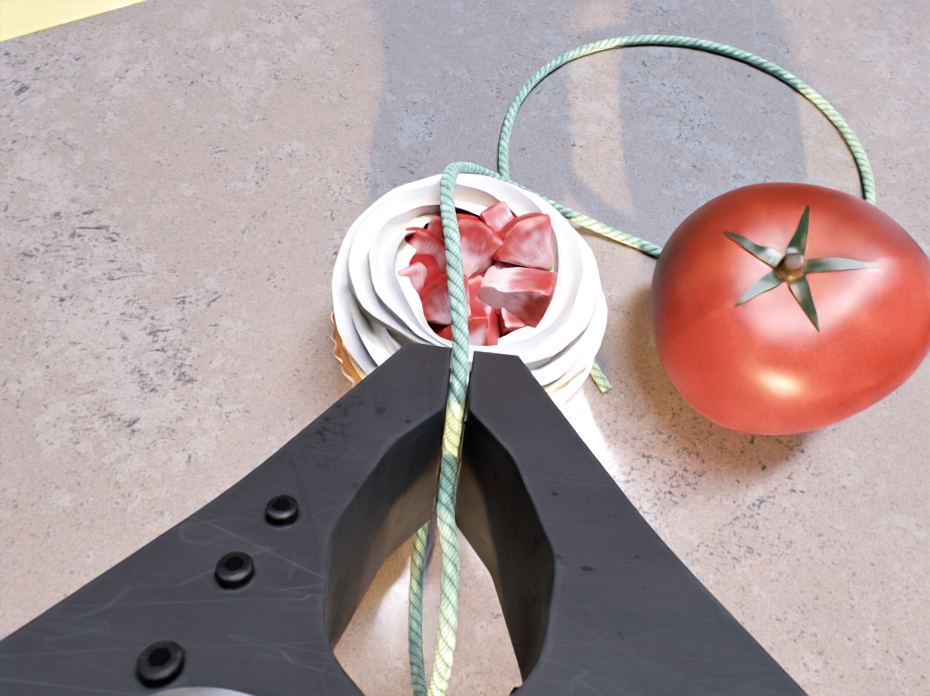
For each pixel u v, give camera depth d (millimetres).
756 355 138
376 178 203
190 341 173
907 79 251
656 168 217
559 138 219
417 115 217
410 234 140
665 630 69
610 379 181
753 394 141
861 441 181
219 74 216
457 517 114
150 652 59
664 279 157
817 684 152
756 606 158
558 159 215
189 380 168
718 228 148
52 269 178
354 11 236
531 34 240
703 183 217
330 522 78
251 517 77
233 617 65
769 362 137
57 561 147
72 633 62
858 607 161
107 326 173
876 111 241
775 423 145
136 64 214
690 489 169
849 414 143
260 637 64
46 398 163
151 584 68
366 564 96
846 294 135
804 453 177
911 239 141
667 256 159
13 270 177
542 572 82
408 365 113
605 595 73
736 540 165
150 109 206
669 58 242
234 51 221
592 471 92
